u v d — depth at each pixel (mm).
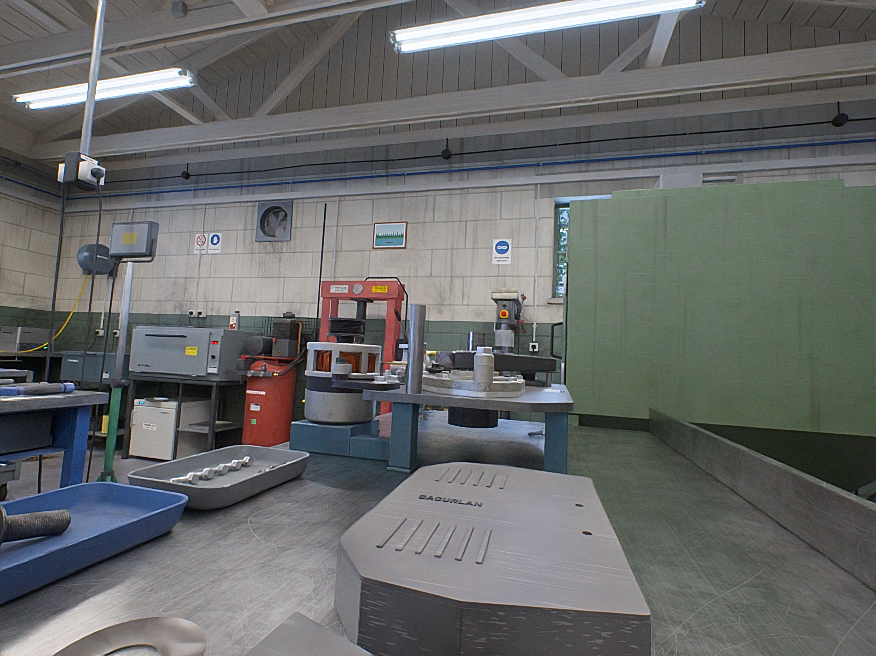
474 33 2270
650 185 3372
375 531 280
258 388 3590
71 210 5006
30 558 252
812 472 1100
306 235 4172
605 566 246
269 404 3587
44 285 4893
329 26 4359
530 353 3501
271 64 4538
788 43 3252
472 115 3481
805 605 289
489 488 387
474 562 243
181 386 3690
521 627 201
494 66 3867
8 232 4560
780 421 1076
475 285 3676
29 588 255
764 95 3227
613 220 1228
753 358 1104
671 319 1164
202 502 398
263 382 3591
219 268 4414
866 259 1060
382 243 3932
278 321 3724
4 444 1229
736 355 1115
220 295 4378
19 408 1173
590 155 3519
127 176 4871
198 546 331
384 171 4010
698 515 460
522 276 3578
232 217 4429
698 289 1153
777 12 3204
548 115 3694
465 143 3817
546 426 582
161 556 313
